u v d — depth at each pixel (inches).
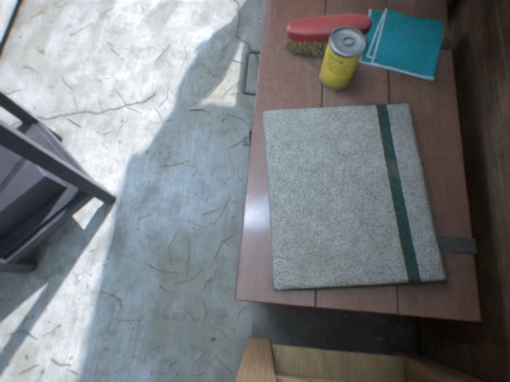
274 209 25.03
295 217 24.73
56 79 49.17
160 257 41.07
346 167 25.96
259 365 23.80
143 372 37.15
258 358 26.19
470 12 32.45
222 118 47.03
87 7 53.35
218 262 40.85
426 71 28.89
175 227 42.23
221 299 39.51
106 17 52.70
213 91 48.40
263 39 30.31
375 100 28.28
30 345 38.06
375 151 26.36
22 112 38.34
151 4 53.47
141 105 47.74
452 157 26.62
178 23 52.26
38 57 50.40
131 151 45.52
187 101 47.91
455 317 22.92
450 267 23.96
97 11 53.08
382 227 24.47
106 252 41.30
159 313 39.06
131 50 50.72
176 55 50.39
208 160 45.05
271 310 39.10
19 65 49.97
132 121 46.95
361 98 28.35
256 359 25.75
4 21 49.54
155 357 37.61
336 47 24.78
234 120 46.92
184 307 39.25
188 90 48.48
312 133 26.86
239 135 46.19
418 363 30.53
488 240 27.10
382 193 25.28
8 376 37.09
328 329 38.42
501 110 26.85
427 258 23.65
